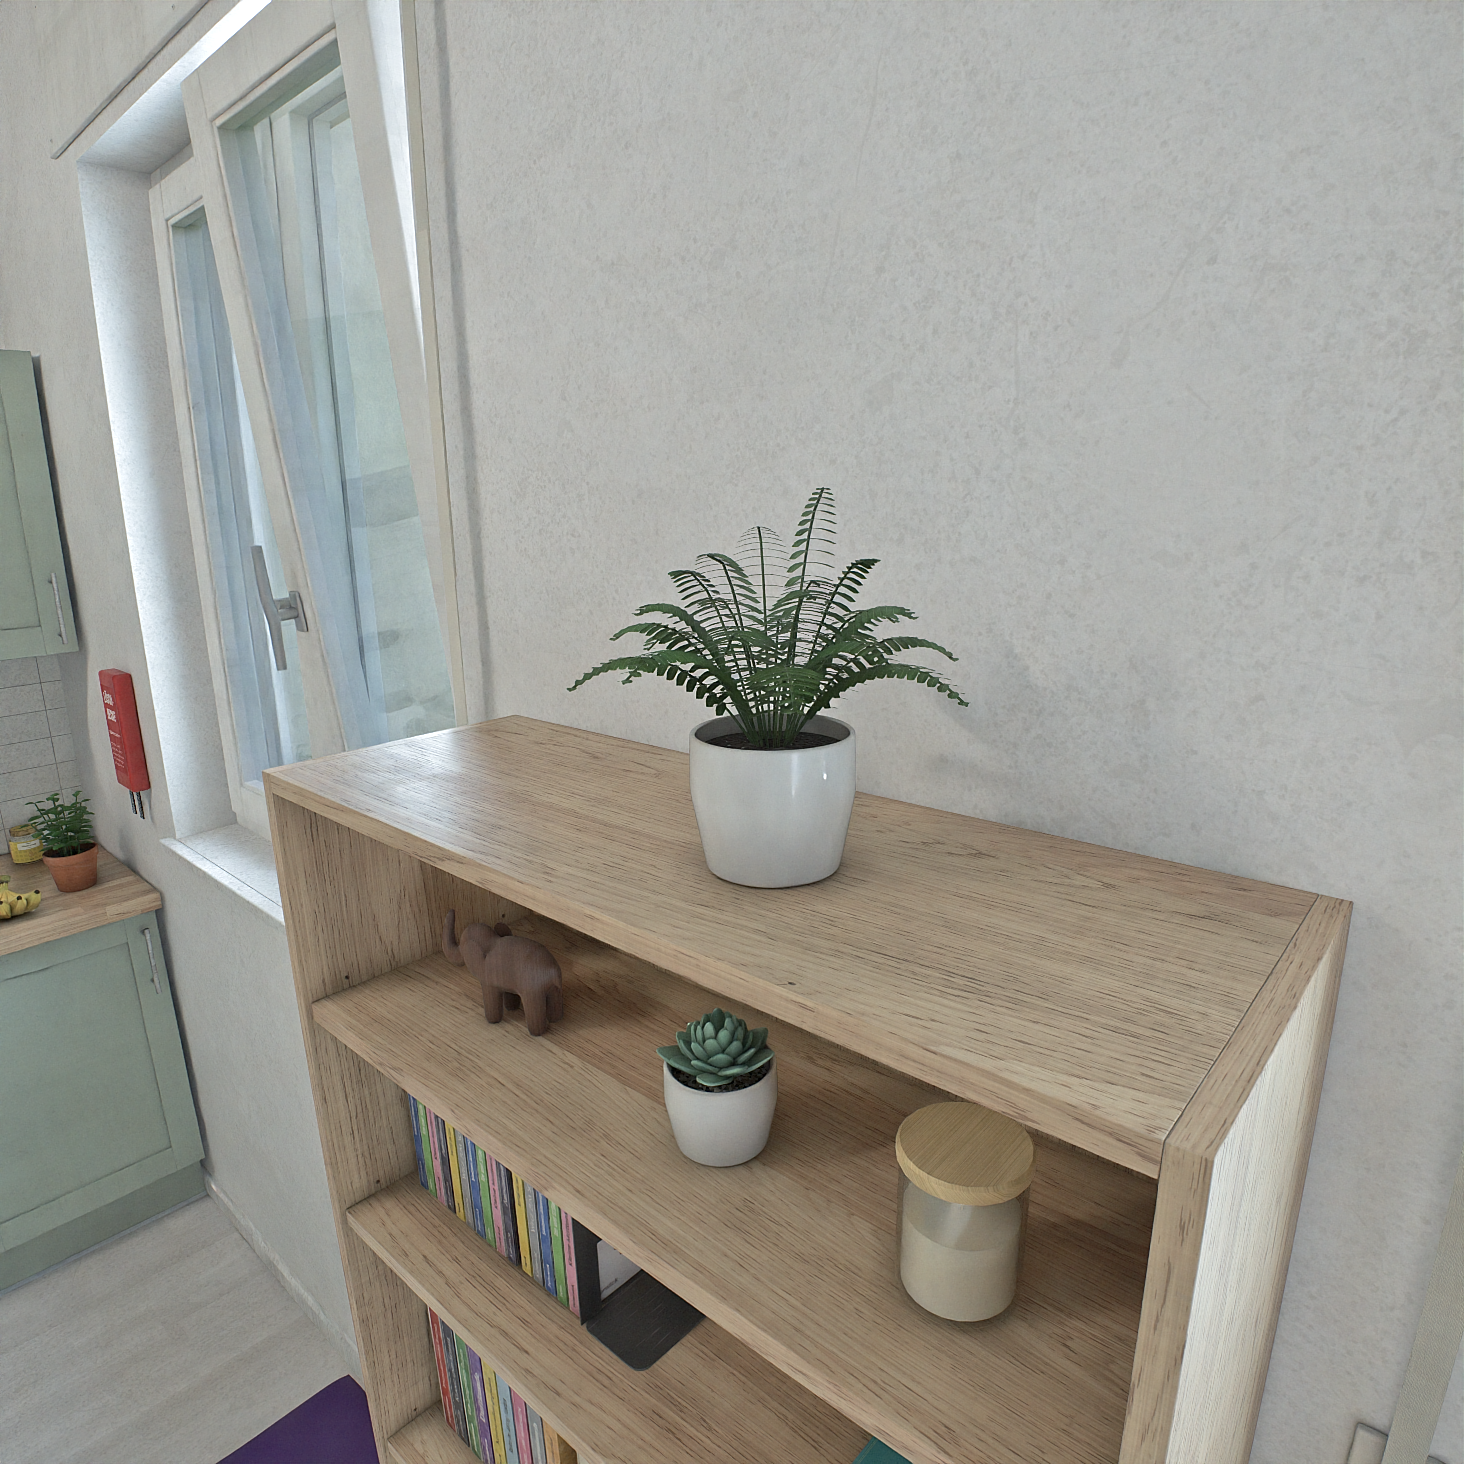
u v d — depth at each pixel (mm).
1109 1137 350
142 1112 2260
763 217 720
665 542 859
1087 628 616
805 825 549
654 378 829
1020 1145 526
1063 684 635
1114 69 536
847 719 761
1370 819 527
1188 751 588
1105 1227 594
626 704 939
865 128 649
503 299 946
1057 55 556
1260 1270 478
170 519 1940
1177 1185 335
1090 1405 473
